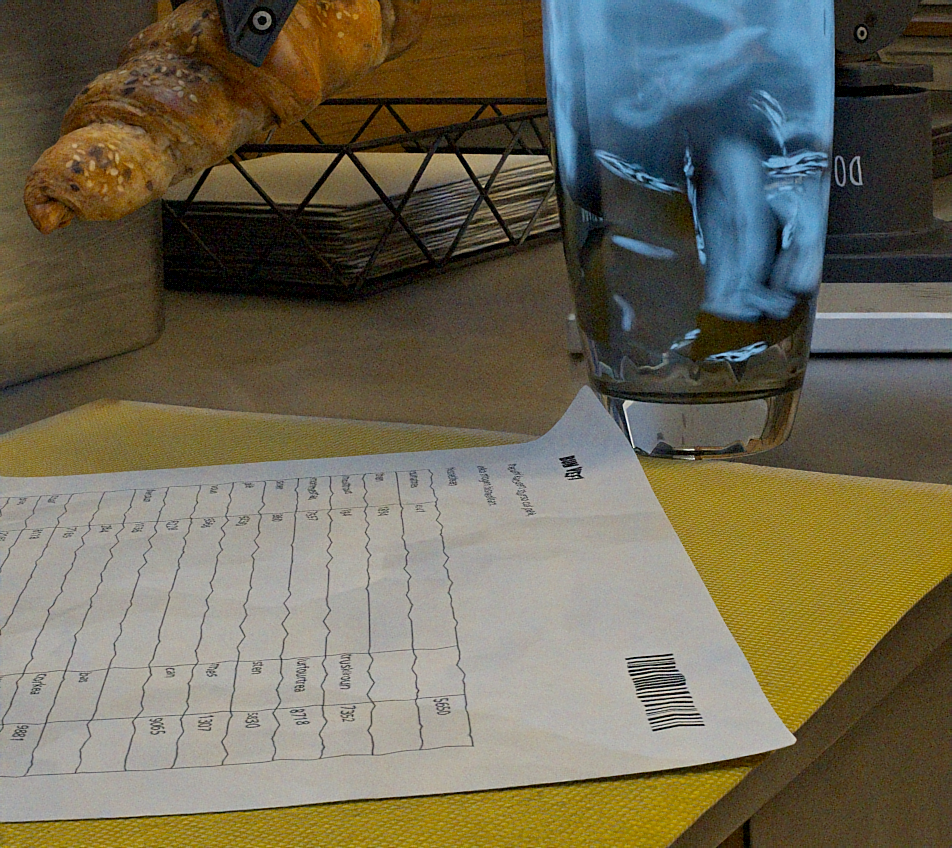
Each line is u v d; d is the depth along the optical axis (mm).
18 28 604
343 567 419
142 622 389
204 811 301
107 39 639
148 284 676
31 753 327
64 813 302
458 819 294
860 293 632
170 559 430
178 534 449
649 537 429
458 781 307
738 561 410
